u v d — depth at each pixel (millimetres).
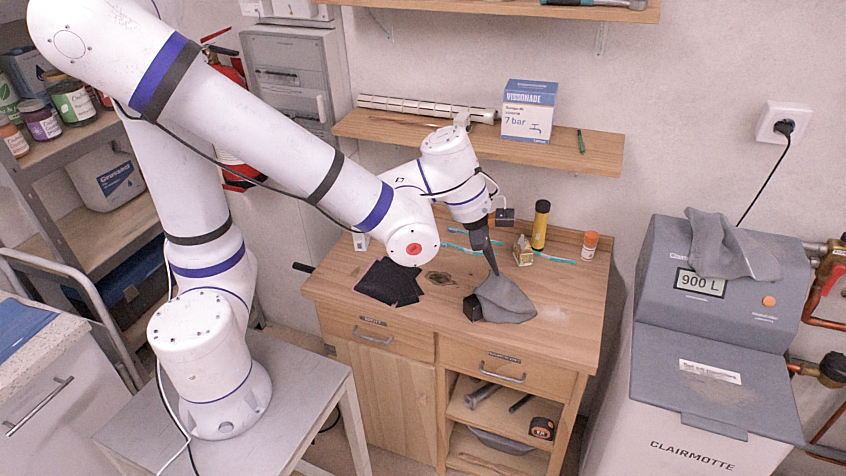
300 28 1308
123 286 1634
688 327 1141
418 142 1228
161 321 935
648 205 1317
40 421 1204
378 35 1312
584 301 1276
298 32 1278
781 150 1120
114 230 1614
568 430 1339
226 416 1020
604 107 1207
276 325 2373
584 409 1917
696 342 1124
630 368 1079
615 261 1461
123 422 1081
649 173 1264
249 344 1246
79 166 1579
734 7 996
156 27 648
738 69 1057
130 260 1707
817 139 1081
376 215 839
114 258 1520
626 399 1063
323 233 1767
